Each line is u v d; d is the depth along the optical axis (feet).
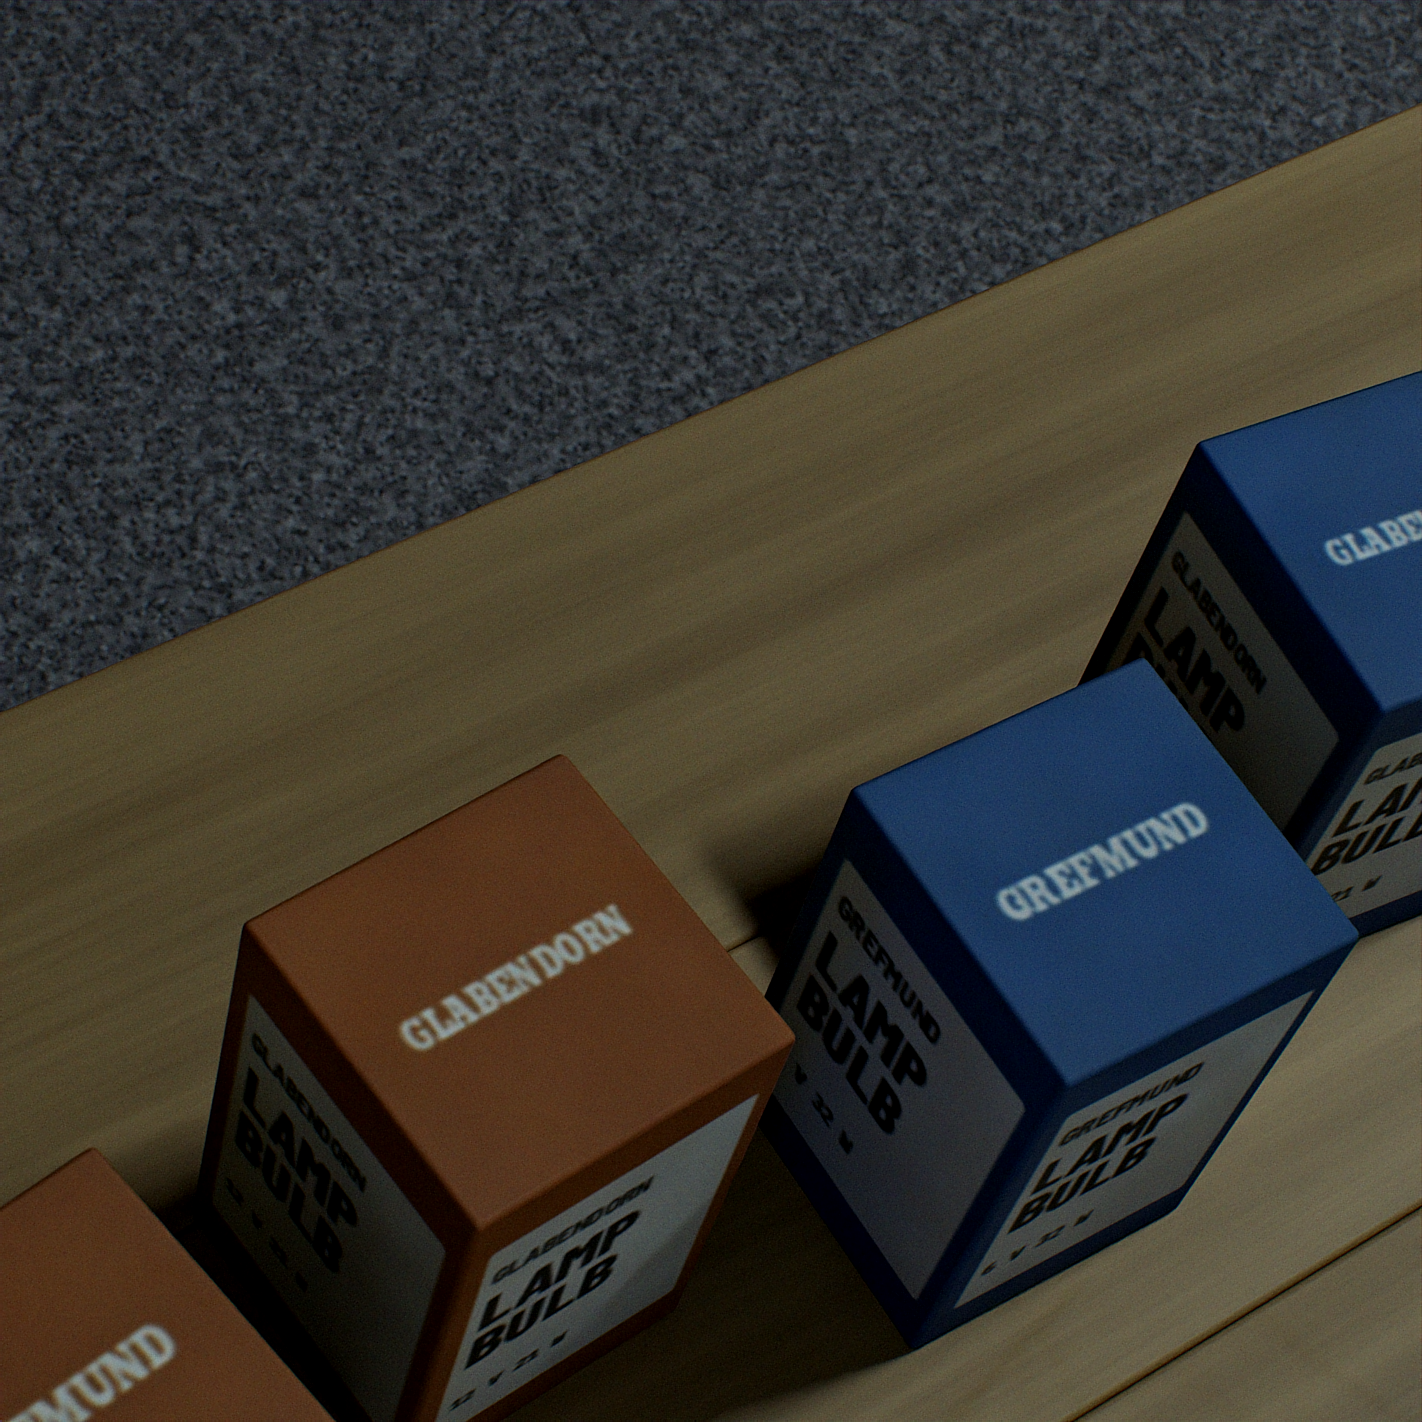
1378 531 1.548
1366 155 2.023
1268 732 1.575
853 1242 1.576
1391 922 1.735
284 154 5.606
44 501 5.167
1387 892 1.694
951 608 1.794
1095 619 1.808
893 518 1.818
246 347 5.388
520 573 1.755
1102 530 1.840
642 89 5.826
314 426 5.333
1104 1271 1.610
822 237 5.729
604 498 1.789
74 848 1.625
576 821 1.391
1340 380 1.927
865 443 1.840
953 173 5.859
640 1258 1.456
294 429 5.322
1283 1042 1.498
